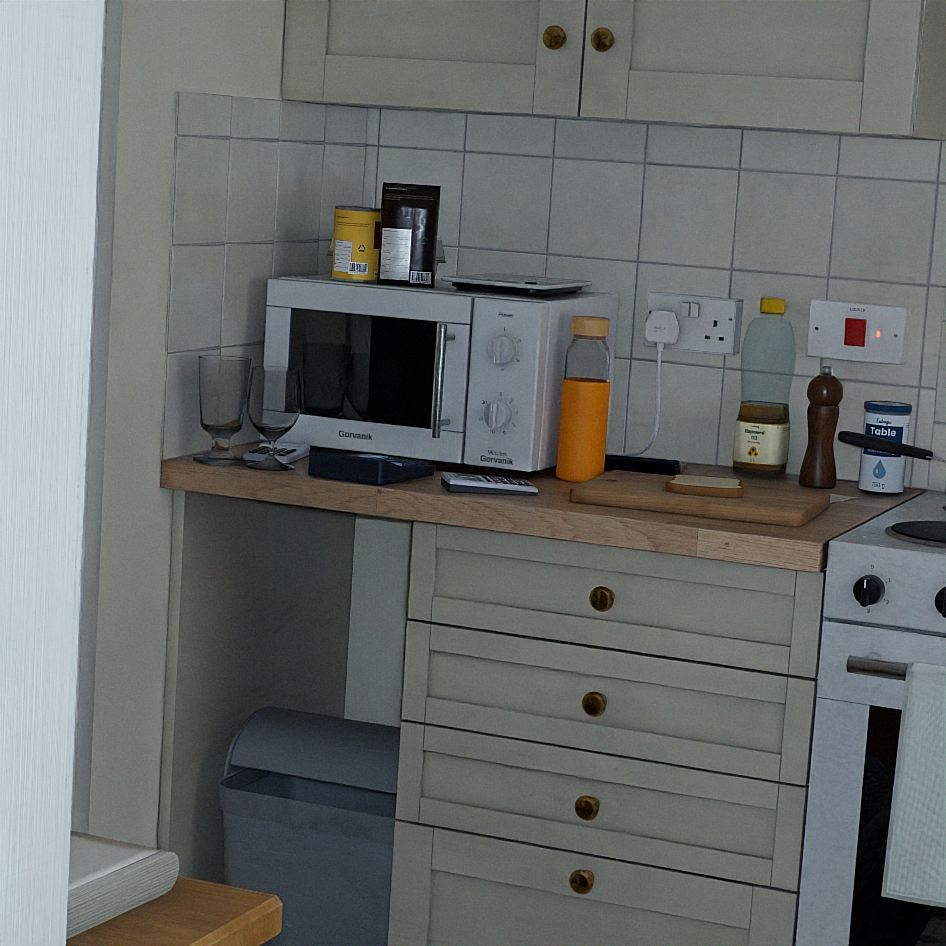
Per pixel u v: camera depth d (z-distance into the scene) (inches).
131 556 132.18
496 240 150.56
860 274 141.73
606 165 147.20
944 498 137.85
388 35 139.26
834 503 133.56
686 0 132.07
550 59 135.19
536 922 129.79
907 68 127.40
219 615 140.66
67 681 44.85
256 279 141.52
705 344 144.34
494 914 130.73
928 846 116.66
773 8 130.21
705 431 146.51
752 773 123.74
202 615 138.73
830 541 119.84
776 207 143.29
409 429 136.91
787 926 123.87
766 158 143.22
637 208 146.71
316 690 154.09
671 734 125.59
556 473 136.33
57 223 42.79
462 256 151.58
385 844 135.09
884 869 117.65
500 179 150.03
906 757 116.61
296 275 146.24
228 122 136.27
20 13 41.00
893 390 141.69
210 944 60.55
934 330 140.36
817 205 142.31
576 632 126.76
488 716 129.28
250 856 138.73
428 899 131.87
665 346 145.35
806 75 129.89
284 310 139.25
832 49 129.18
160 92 129.48
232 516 140.77
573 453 135.06
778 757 123.10
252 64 138.65
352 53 140.28
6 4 40.59
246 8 137.24
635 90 133.43
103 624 130.23
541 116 141.86
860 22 128.44
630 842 126.81
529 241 149.70
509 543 127.73
